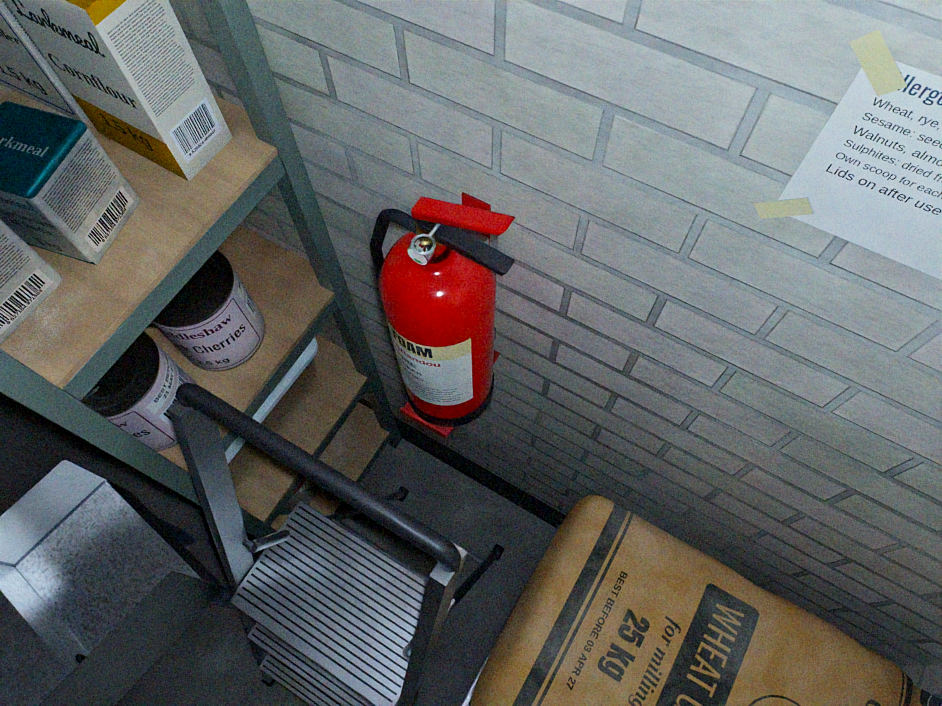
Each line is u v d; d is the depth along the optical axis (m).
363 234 1.044
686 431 0.998
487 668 1.086
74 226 0.756
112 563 1.445
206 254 0.864
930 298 0.555
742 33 0.458
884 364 0.650
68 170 0.725
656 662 1.035
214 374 1.166
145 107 0.750
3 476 2.084
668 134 0.563
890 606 1.120
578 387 1.077
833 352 0.675
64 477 1.408
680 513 1.300
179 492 1.081
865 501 0.882
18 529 1.390
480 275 0.763
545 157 0.670
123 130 0.844
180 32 0.742
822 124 0.481
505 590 1.902
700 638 1.048
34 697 1.222
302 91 0.808
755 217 0.586
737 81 0.489
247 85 0.795
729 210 0.595
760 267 0.633
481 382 0.974
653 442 1.095
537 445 1.434
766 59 0.464
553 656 1.042
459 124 0.700
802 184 0.530
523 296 0.929
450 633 1.857
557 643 1.050
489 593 1.900
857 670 1.029
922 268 0.533
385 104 0.740
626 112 0.568
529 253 0.831
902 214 0.503
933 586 0.976
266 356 1.178
